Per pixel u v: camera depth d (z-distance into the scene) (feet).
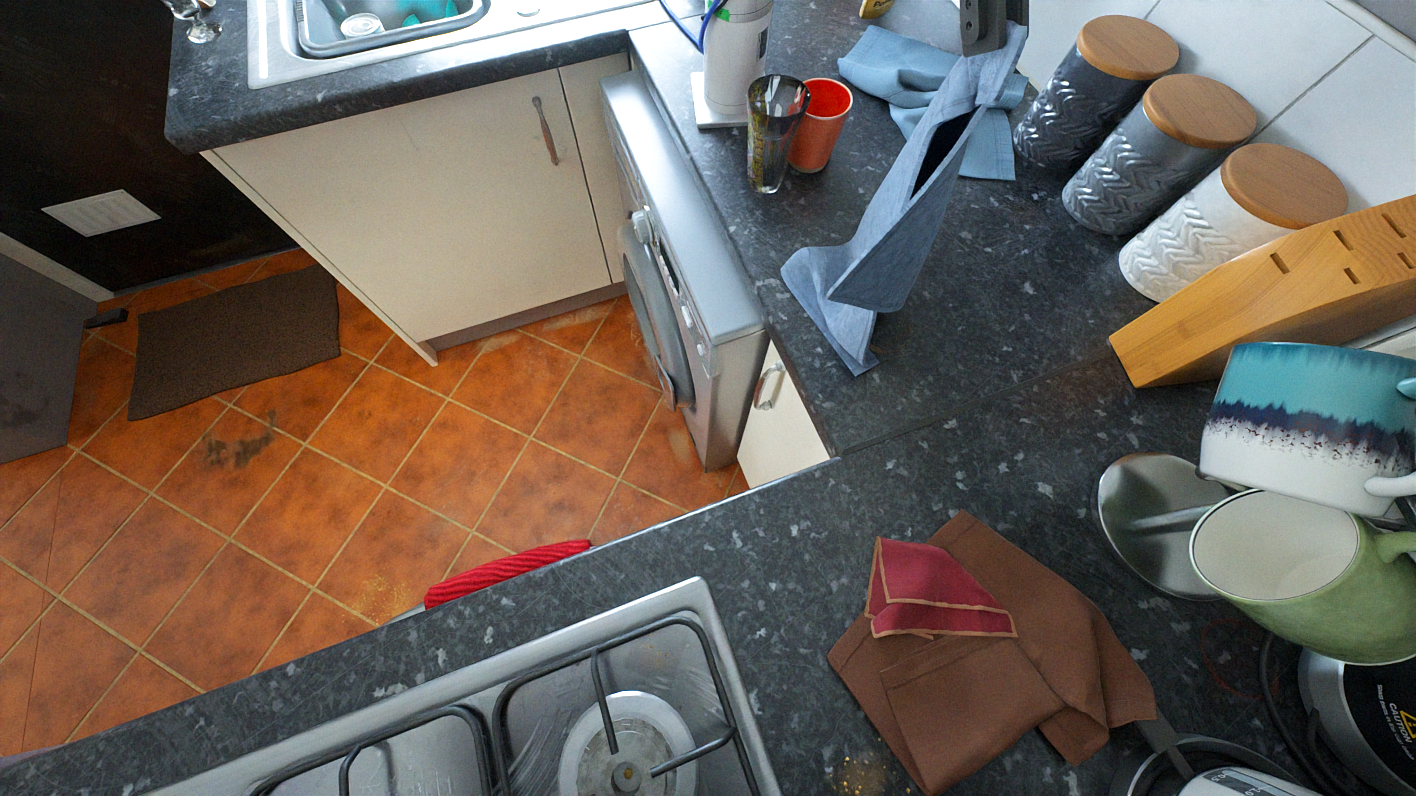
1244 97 2.010
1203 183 1.946
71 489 4.878
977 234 2.380
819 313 2.189
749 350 2.658
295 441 5.071
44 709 4.140
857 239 1.953
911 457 1.941
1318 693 1.549
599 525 4.726
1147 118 1.996
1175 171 2.031
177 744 1.573
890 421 2.001
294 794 1.512
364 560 4.605
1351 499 1.097
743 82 2.501
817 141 2.333
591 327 5.598
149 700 4.164
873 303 1.660
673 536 1.824
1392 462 1.077
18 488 4.883
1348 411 1.097
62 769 1.548
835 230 2.392
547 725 1.581
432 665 1.659
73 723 4.100
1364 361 1.094
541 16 3.087
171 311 5.658
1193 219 1.963
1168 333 1.886
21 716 4.121
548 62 3.018
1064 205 2.442
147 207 5.114
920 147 1.358
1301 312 1.528
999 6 1.036
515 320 5.472
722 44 2.344
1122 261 2.284
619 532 4.700
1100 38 2.137
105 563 4.602
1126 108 2.213
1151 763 1.490
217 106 2.754
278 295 5.743
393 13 3.714
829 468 1.924
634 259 3.340
